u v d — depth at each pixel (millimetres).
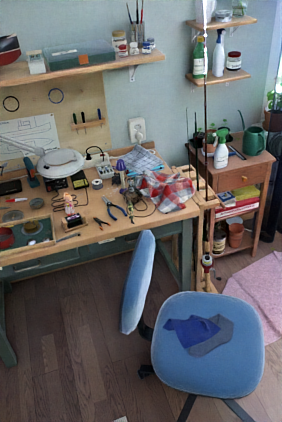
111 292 2244
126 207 1668
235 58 1935
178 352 1425
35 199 1739
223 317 1513
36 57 1524
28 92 1707
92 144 1957
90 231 1558
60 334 2042
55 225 1601
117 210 1655
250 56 1954
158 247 2309
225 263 2369
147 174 1784
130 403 1735
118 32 1597
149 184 1647
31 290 2293
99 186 1785
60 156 1475
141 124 1948
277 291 2173
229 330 1478
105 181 1838
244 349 1416
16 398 1785
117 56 1600
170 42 1784
